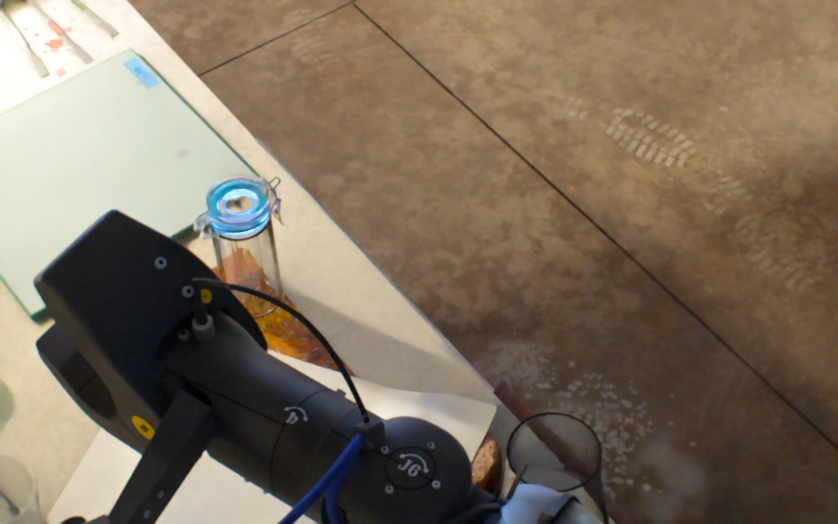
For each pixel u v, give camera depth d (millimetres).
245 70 2797
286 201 1341
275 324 1248
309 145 2664
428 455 757
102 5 1527
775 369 2319
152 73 1445
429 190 2585
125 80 1439
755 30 2837
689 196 2561
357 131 2683
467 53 2812
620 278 2446
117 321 794
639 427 2256
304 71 2791
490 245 2500
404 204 2565
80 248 808
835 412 2263
